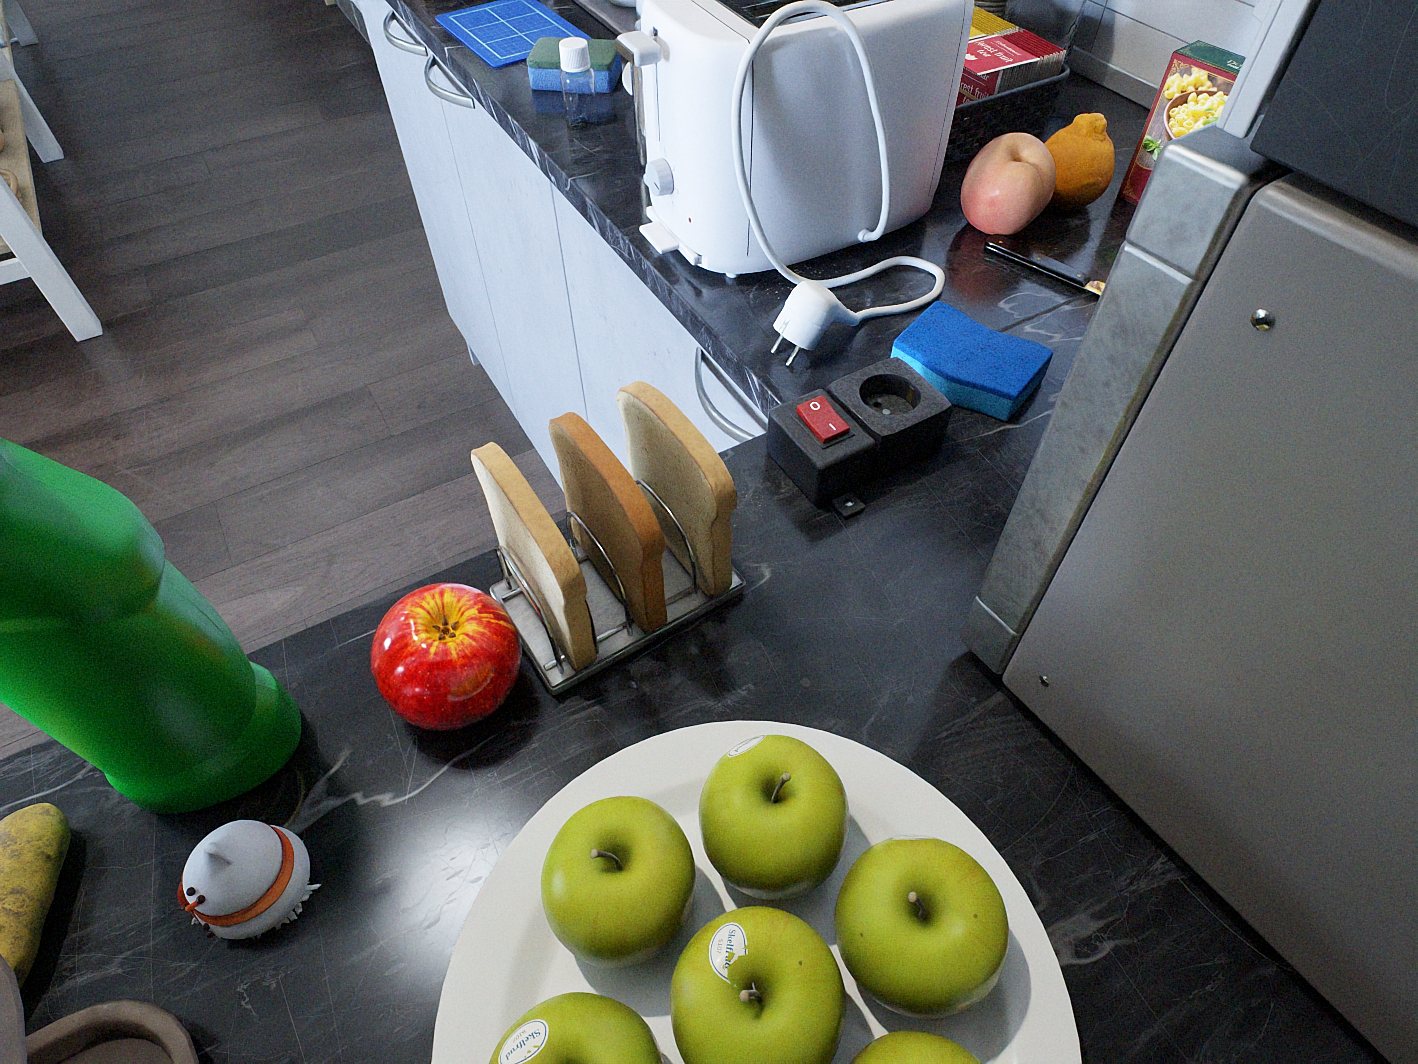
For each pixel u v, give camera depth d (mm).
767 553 543
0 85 2415
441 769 453
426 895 412
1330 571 280
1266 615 308
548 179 929
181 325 2109
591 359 1062
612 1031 322
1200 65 701
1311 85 230
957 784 447
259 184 2533
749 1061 315
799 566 537
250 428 1878
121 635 335
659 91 655
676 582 516
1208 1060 368
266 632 1544
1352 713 296
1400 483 250
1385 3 209
